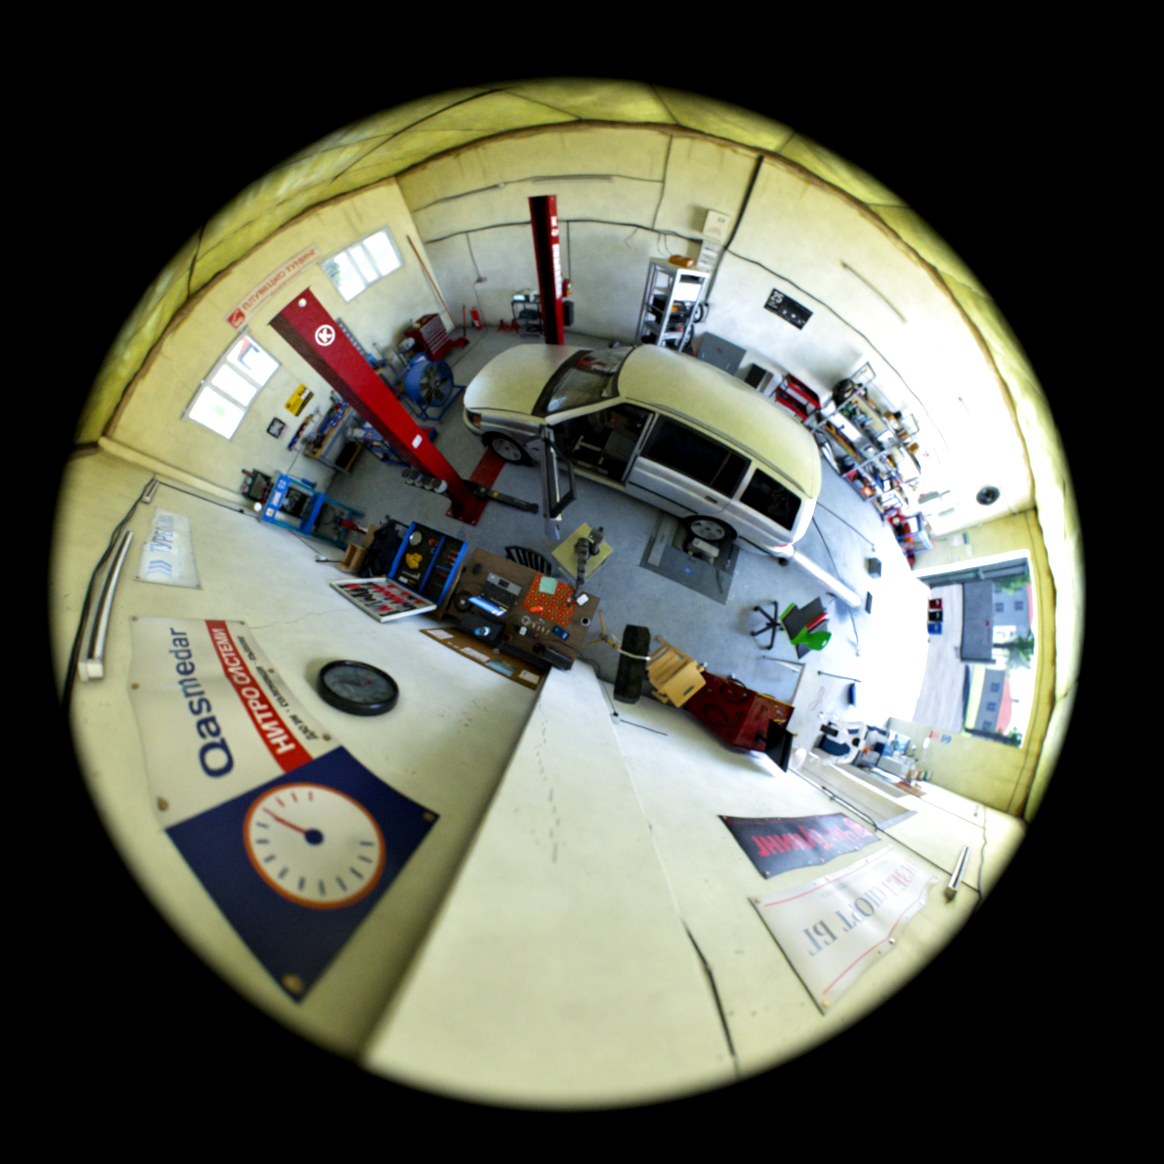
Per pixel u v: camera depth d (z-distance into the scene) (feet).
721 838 1.797
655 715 6.799
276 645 1.787
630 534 9.619
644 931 0.525
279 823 0.443
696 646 9.086
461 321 11.260
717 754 4.805
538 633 6.927
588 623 6.683
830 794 2.860
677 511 8.452
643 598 9.355
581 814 1.548
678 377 5.324
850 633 8.659
